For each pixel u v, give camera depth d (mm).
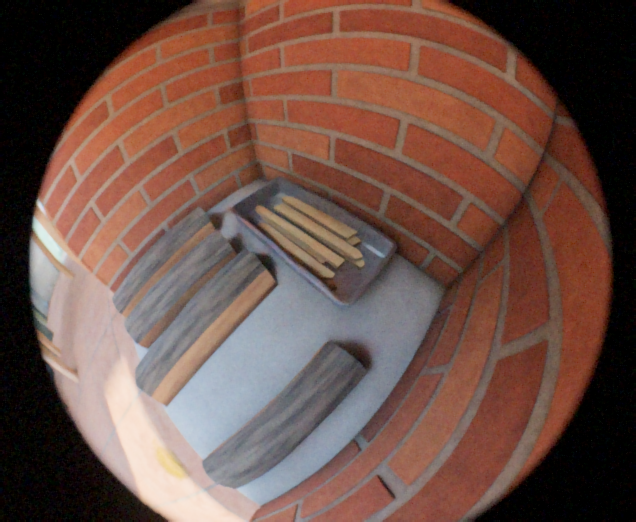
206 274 333
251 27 124
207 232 403
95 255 206
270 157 462
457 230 262
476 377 98
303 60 189
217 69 208
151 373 198
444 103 138
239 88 297
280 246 375
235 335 303
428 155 214
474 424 61
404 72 137
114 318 338
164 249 327
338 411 239
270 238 386
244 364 276
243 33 142
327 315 327
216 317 283
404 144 227
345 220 405
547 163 63
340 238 404
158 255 319
